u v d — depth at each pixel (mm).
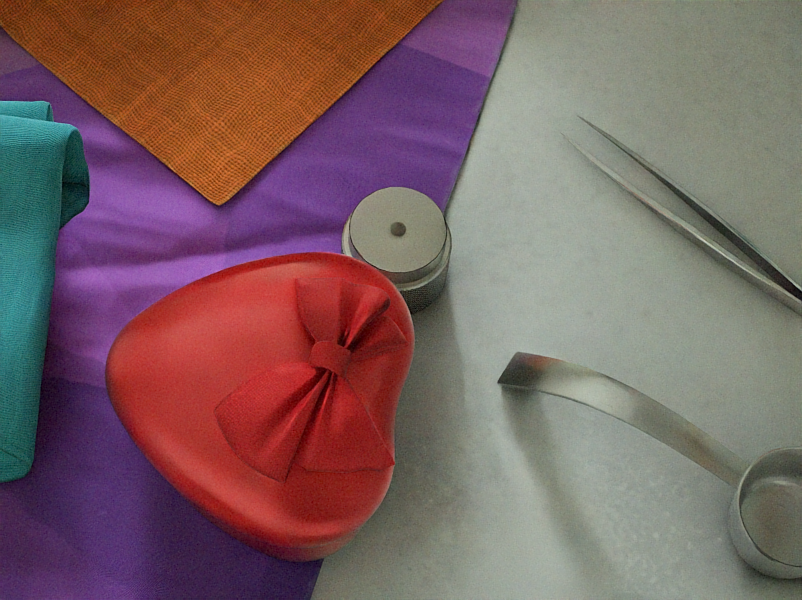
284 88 474
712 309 449
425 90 477
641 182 468
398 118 472
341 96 474
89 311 440
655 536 418
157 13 485
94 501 415
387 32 485
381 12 488
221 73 476
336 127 470
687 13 497
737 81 486
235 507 371
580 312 447
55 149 428
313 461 367
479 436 429
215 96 472
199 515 414
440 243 424
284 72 477
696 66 488
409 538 415
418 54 483
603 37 491
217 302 389
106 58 476
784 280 450
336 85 475
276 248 451
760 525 419
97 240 450
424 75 480
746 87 485
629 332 445
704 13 497
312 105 472
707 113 480
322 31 484
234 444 367
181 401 376
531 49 488
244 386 371
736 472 405
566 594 410
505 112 476
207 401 375
